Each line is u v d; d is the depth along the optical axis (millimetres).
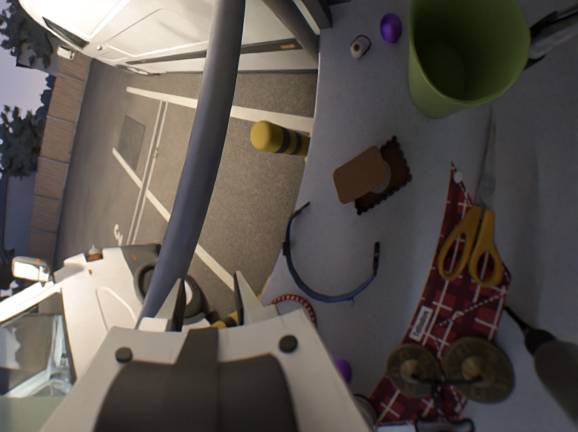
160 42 1730
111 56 3208
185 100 2852
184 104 2849
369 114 197
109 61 3765
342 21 267
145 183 3207
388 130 160
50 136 10877
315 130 283
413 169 106
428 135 94
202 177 195
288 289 216
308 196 259
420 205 79
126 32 1750
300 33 322
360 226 157
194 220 190
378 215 136
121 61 3326
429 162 83
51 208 10700
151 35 1625
